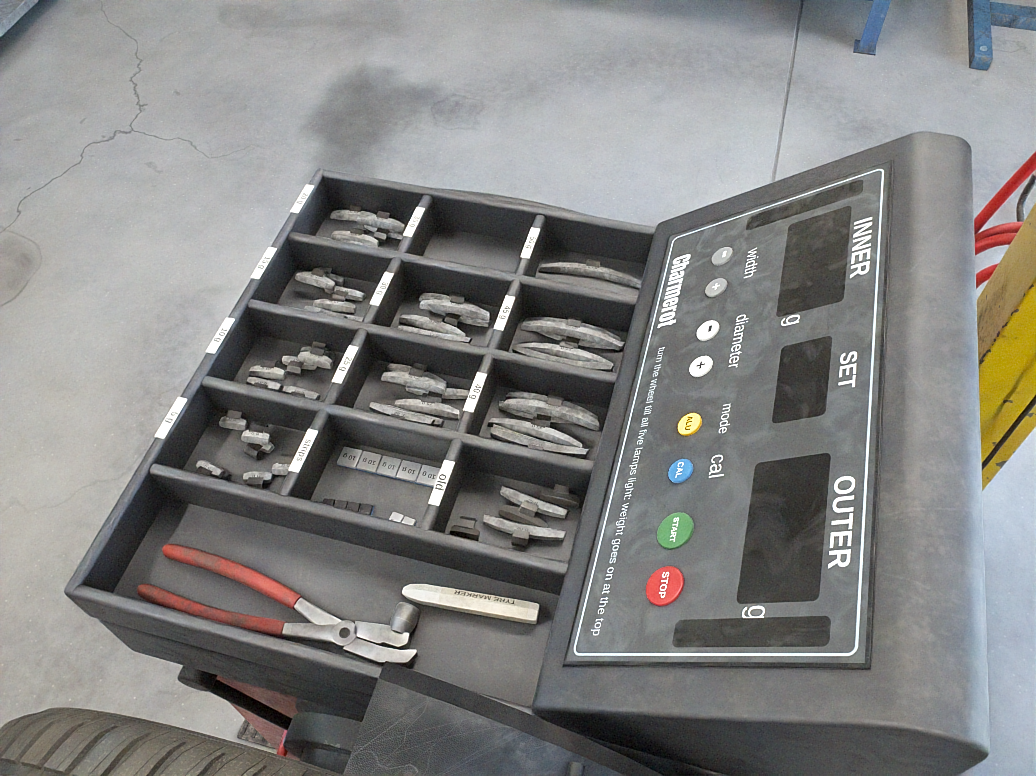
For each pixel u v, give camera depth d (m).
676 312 0.802
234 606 0.745
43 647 1.560
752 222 0.814
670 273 0.844
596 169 2.262
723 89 2.443
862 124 2.347
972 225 0.696
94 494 1.737
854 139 2.312
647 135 2.336
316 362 0.868
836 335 0.667
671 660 0.583
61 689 1.517
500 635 0.727
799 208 0.784
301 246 0.938
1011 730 1.451
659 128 2.351
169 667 1.536
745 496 0.627
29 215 2.199
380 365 0.890
